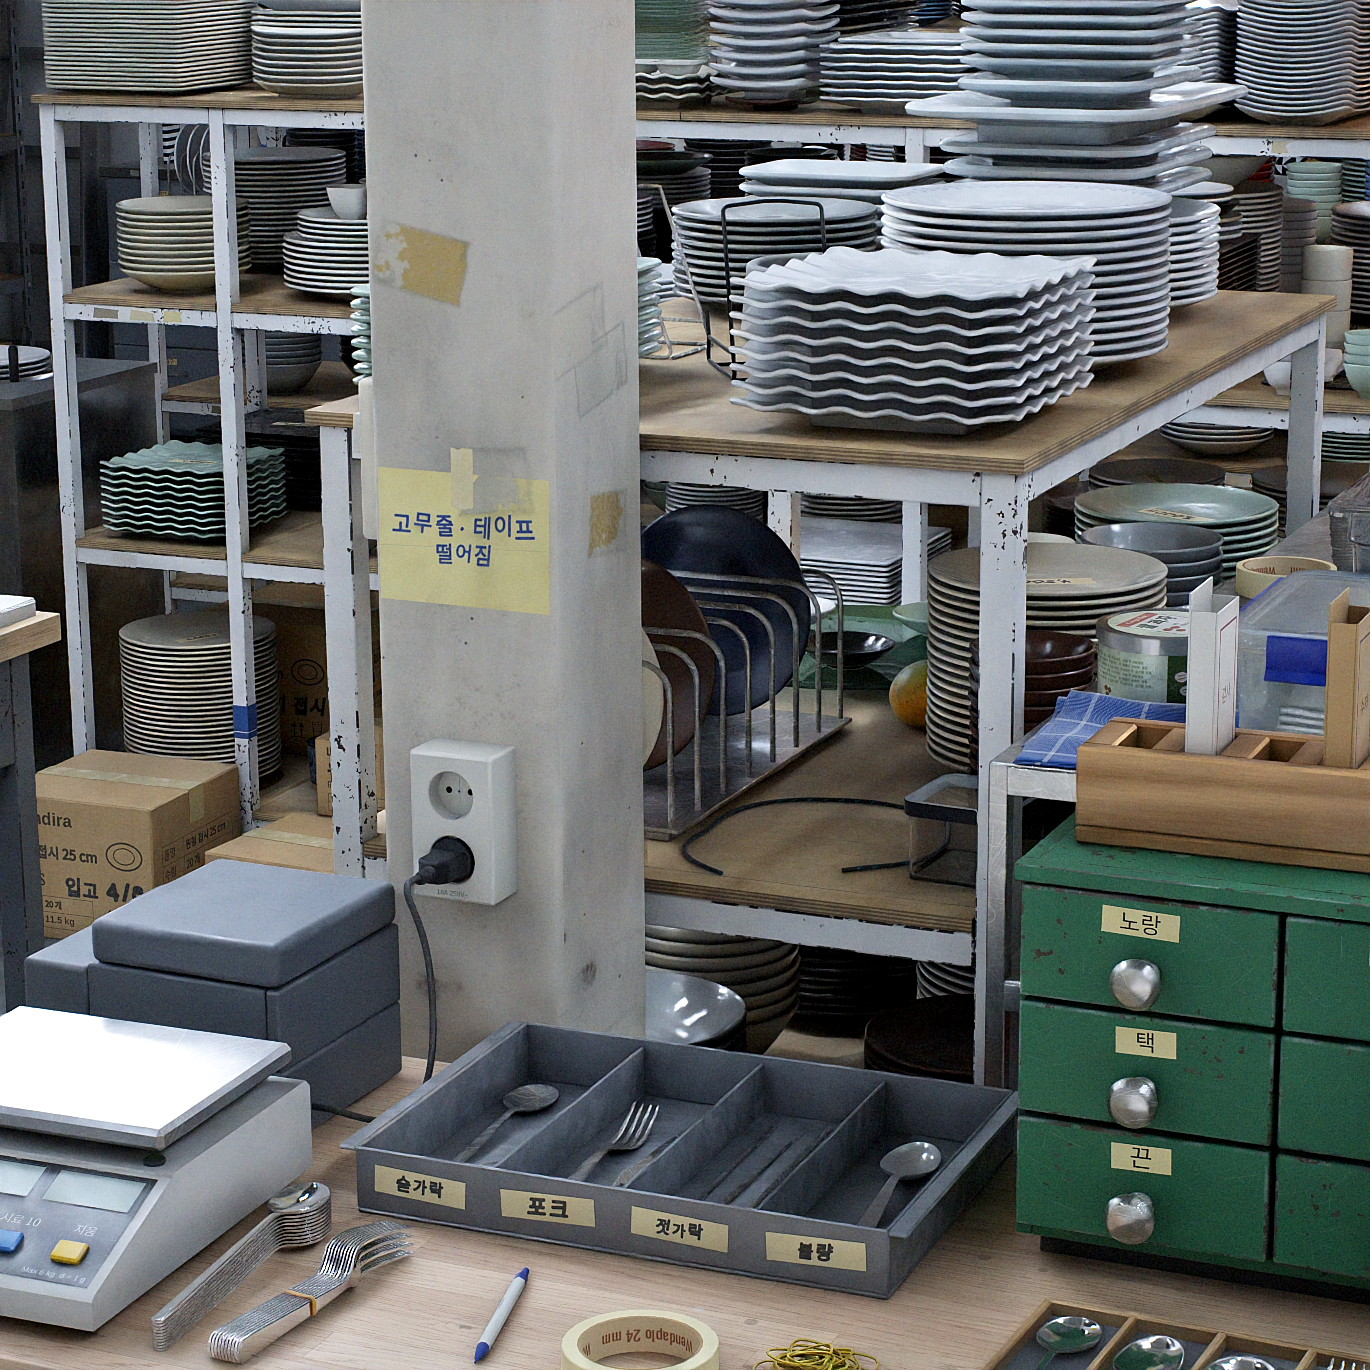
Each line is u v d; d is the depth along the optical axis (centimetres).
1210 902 215.2
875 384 269.6
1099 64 320.9
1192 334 323.3
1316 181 651.4
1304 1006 214.1
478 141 251.0
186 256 569.3
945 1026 309.3
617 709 269.2
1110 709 259.2
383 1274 227.5
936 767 314.1
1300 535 331.0
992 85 322.1
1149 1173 221.2
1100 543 330.7
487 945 266.7
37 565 598.9
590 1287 225.1
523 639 259.1
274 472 611.5
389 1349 216.1
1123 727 227.8
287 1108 238.8
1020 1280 225.7
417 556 261.2
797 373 267.9
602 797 268.1
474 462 257.3
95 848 560.0
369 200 256.0
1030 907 220.4
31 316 1006.0
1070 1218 224.3
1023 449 262.6
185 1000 249.8
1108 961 219.0
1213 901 215.1
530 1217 232.2
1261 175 660.4
